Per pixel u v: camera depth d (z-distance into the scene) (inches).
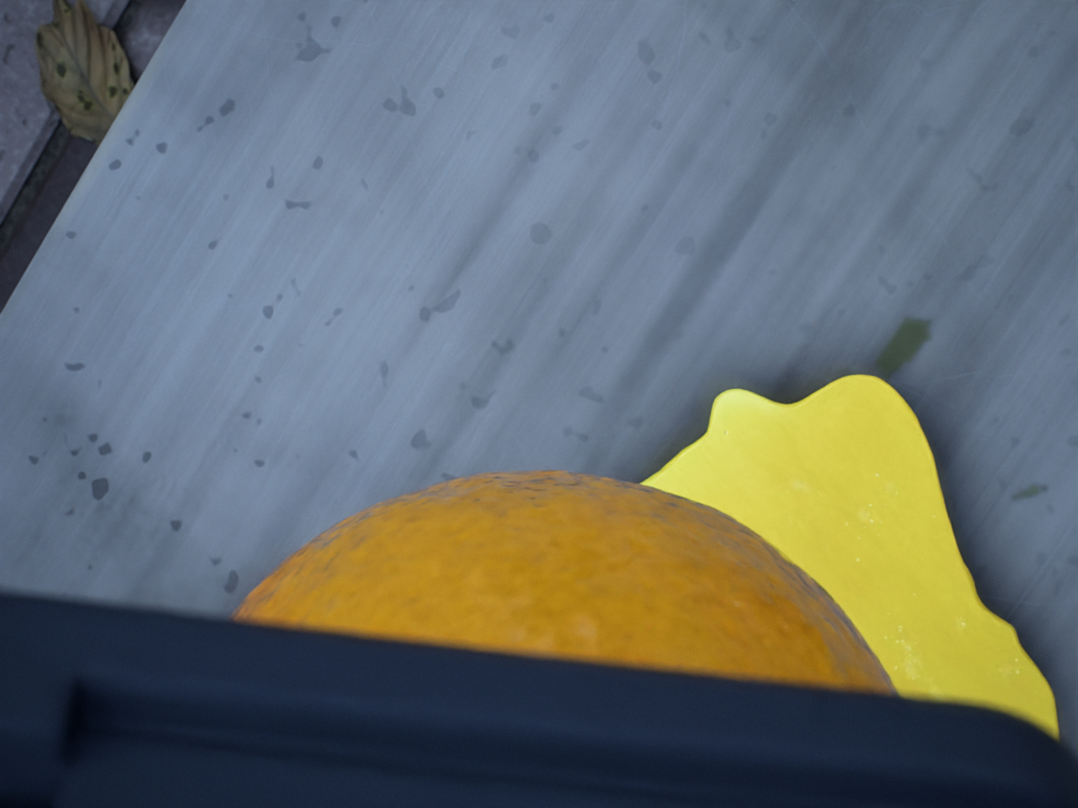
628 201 12.74
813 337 12.73
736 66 12.57
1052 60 12.38
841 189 12.60
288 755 2.57
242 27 12.85
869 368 12.72
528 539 6.83
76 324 13.19
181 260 13.07
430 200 12.87
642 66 12.63
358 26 12.78
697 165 12.67
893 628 12.70
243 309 13.07
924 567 12.59
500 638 6.54
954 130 12.49
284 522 13.22
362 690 2.58
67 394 13.26
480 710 2.58
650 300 12.81
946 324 12.64
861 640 7.22
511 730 2.57
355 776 2.56
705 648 6.63
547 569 6.72
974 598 12.53
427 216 12.88
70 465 13.31
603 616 6.60
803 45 12.52
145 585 13.36
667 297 12.79
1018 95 12.42
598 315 12.85
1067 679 12.83
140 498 13.29
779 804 2.64
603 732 2.58
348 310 13.00
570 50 12.66
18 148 46.33
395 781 2.57
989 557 12.79
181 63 12.92
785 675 6.72
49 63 45.90
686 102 12.63
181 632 2.61
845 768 2.60
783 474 12.61
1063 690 12.85
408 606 6.68
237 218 13.00
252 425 13.16
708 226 12.71
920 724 2.66
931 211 12.56
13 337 13.25
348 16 12.77
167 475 13.26
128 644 2.59
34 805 2.66
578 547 6.81
